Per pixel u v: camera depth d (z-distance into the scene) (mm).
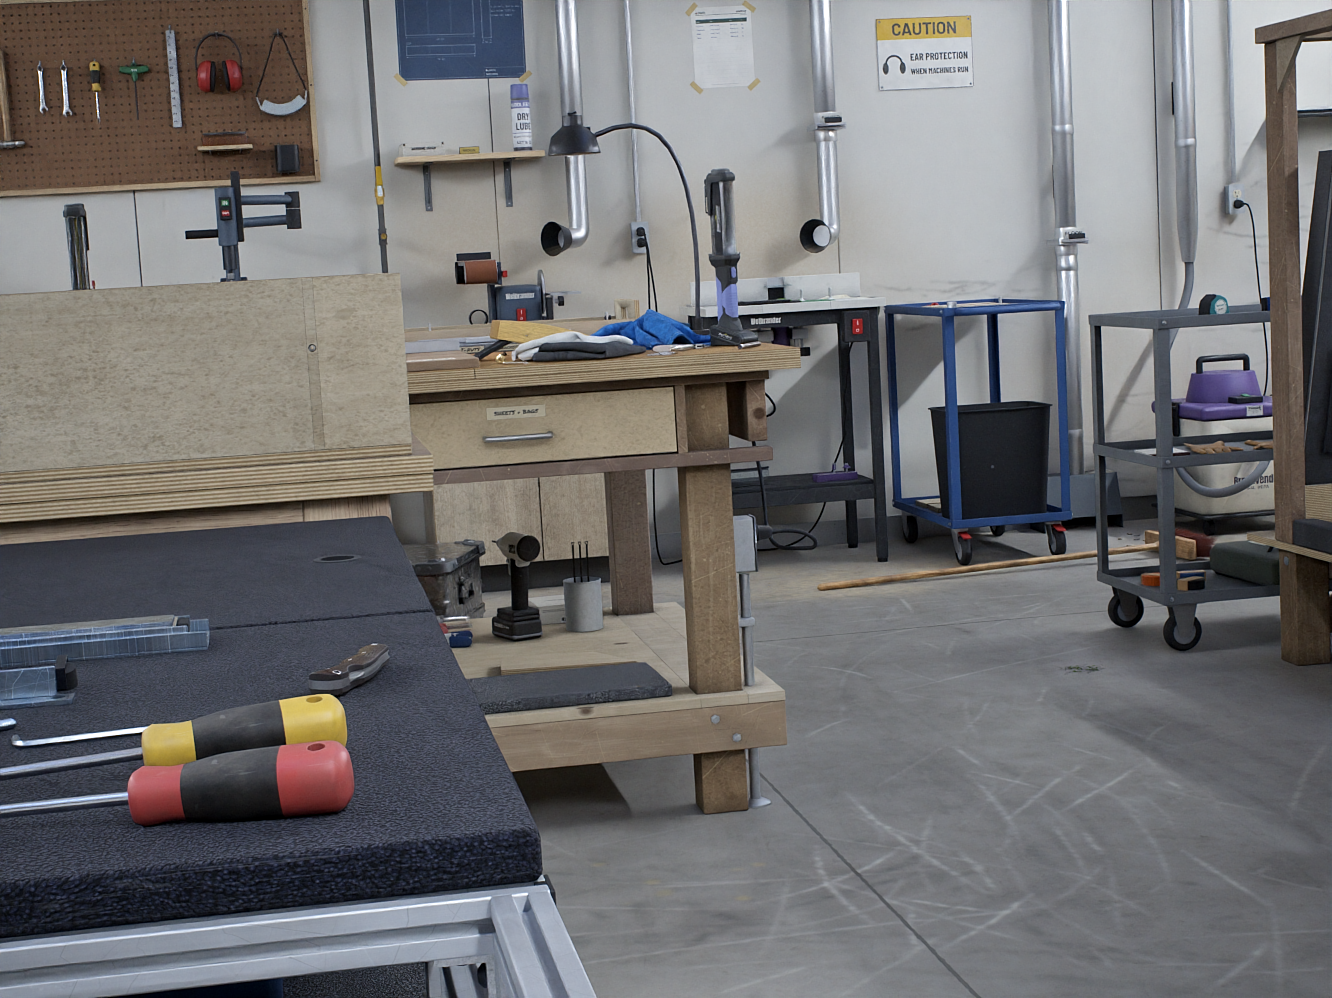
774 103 7552
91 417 2108
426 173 7355
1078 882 3578
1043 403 7214
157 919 885
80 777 1052
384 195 7277
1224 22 7818
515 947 828
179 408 2123
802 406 7685
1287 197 4967
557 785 4438
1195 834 3821
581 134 4690
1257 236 7928
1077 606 6201
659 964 3285
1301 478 5047
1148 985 3075
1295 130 4953
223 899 887
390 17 7283
